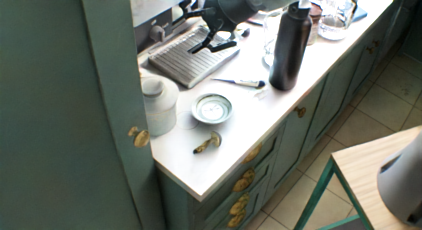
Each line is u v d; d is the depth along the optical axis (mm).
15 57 374
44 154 488
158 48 994
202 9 692
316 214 1687
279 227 1631
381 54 2049
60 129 492
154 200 844
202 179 736
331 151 1943
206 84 916
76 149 542
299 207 1707
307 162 1884
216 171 752
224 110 851
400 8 1809
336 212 1700
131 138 637
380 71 2427
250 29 1035
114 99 546
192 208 838
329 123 1782
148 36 829
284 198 1734
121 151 632
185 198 780
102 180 643
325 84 1265
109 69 503
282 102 896
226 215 1144
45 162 498
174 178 752
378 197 916
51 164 511
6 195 460
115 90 537
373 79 2364
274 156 1209
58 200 564
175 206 859
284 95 913
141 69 934
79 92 488
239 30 1054
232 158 776
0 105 387
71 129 511
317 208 1709
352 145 1981
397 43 2674
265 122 850
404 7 1911
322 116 1529
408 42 2515
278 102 895
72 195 590
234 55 988
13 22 349
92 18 430
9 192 462
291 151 1430
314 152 1931
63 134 502
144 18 780
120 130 599
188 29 1061
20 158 452
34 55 395
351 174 960
